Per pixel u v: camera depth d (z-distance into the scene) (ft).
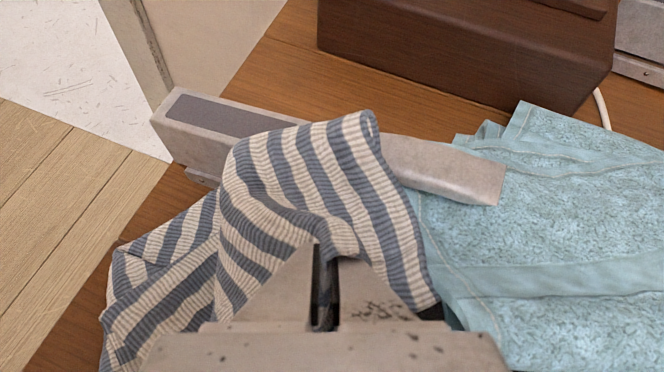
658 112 0.927
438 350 0.237
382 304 0.352
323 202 0.566
